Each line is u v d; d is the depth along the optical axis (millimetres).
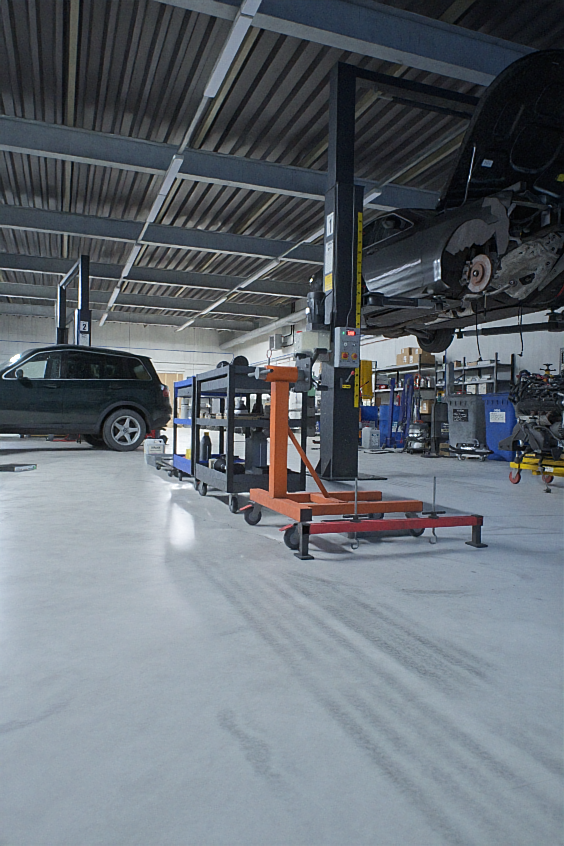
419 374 13449
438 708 1200
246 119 8946
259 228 13902
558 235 5770
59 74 7697
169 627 1628
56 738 1061
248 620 1696
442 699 1239
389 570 2290
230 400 3492
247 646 1504
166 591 1960
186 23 6686
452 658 1454
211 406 30044
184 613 1745
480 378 12059
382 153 9799
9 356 27069
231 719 1140
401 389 14135
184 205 12435
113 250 15921
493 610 1829
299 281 19112
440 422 10360
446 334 8244
